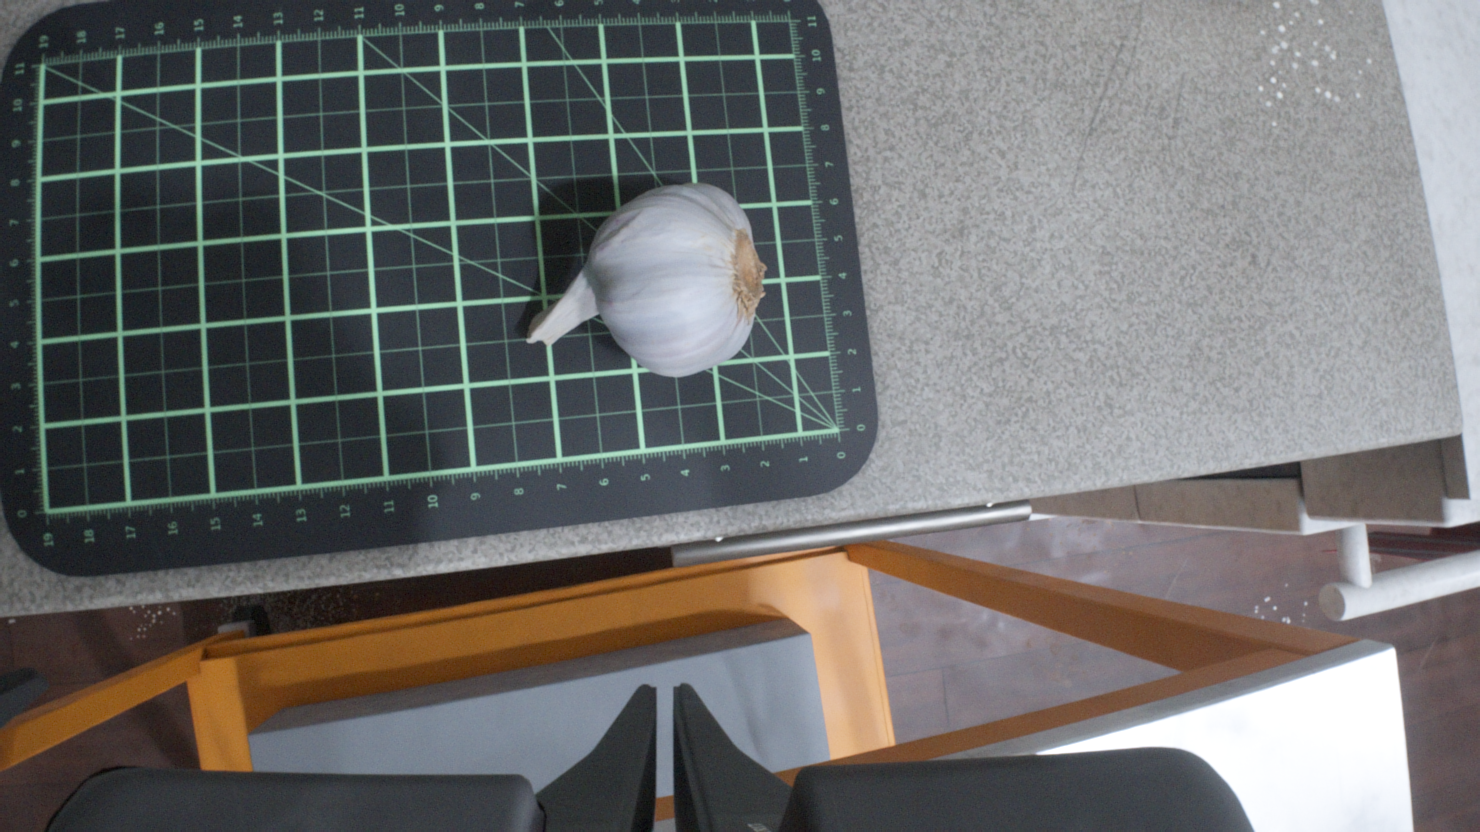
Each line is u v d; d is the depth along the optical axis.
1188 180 0.323
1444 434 0.336
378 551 0.260
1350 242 0.335
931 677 1.231
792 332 0.287
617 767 0.098
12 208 0.246
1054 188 0.312
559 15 0.283
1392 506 0.382
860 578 1.001
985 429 0.299
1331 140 0.338
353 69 0.269
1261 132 0.331
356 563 0.259
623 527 0.274
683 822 0.110
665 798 0.304
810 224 0.291
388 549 0.261
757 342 0.284
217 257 0.257
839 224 0.293
